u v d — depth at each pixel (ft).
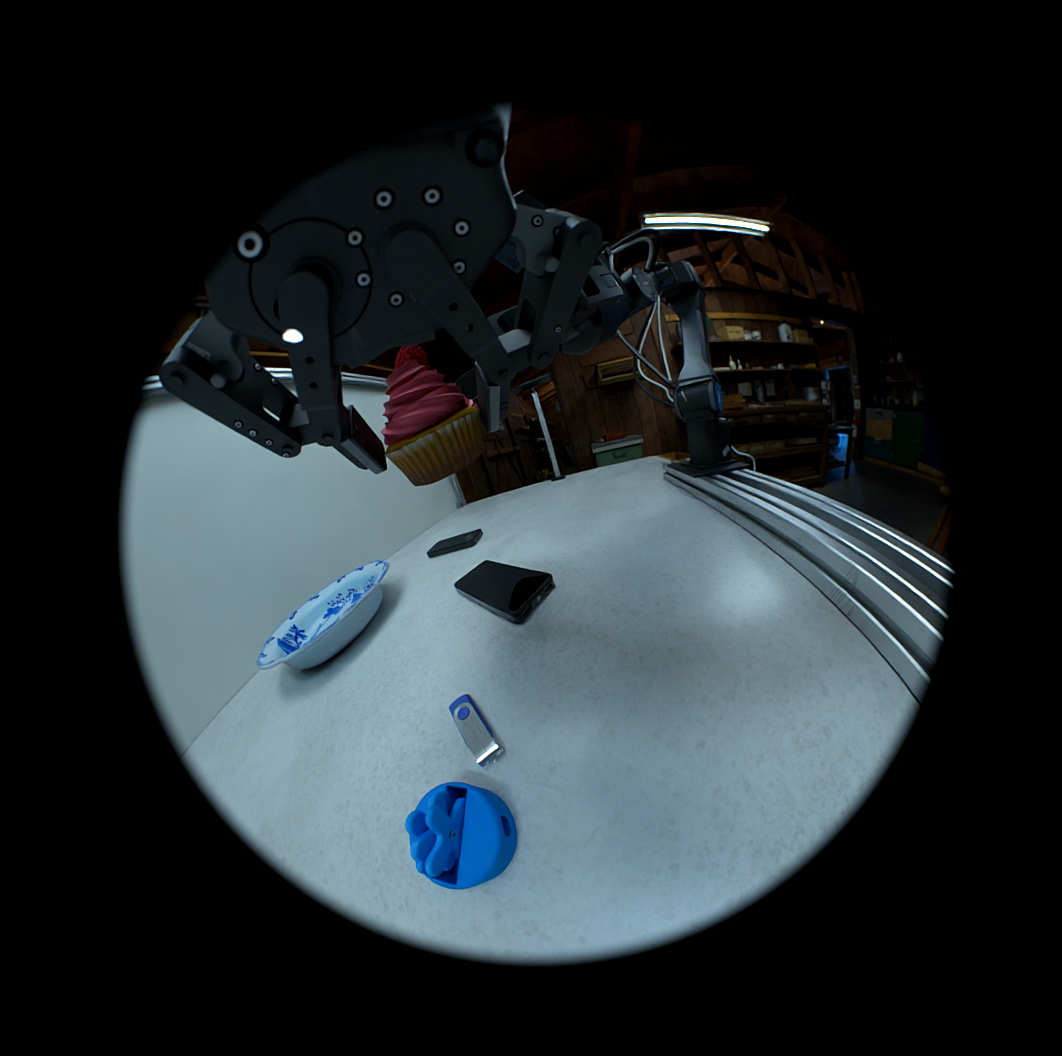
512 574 0.829
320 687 0.474
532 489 2.746
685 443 6.009
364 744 0.297
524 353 0.237
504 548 1.229
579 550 0.940
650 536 0.844
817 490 3.413
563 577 0.793
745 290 2.788
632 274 0.432
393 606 0.960
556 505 1.711
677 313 0.833
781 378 3.845
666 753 0.209
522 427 14.164
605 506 1.347
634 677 0.365
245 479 0.663
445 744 0.314
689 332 0.811
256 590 0.696
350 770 0.224
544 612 0.649
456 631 0.673
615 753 0.242
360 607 0.761
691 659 0.342
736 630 0.339
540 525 1.396
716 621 0.387
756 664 0.251
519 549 1.151
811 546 0.293
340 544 1.465
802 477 3.751
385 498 2.047
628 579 0.658
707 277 5.133
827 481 3.444
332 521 1.411
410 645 0.650
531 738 0.309
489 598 0.722
